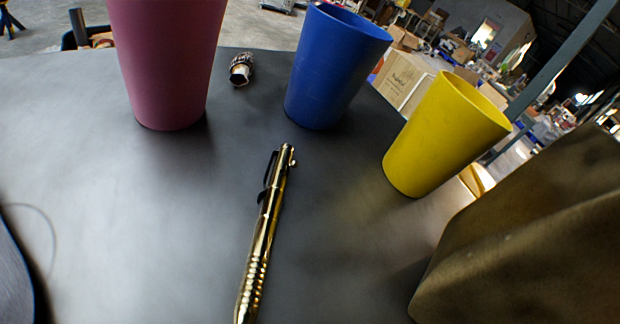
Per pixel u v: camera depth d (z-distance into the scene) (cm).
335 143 21.3
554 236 5.9
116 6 8.0
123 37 9.3
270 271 11.7
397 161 19.2
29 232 7.2
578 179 6.0
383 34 18.2
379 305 12.4
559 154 8.2
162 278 9.3
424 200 20.6
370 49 15.2
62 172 9.9
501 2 594.1
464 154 15.1
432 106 15.5
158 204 11.6
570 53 46.0
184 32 10.2
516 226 7.2
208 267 10.6
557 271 6.0
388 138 25.6
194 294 9.5
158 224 10.9
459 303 9.4
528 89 58.8
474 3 669.0
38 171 9.1
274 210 13.1
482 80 584.5
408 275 14.5
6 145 8.7
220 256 11.2
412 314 11.9
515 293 7.3
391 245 15.8
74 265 7.6
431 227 18.5
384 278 13.8
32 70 12.8
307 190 16.4
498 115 16.5
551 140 419.1
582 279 5.3
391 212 18.0
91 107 13.5
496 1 606.2
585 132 7.7
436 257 11.8
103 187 10.7
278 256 12.5
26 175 8.6
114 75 16.5
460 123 13.9
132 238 9.8
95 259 8.3
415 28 610.0
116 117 14.0
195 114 15.8
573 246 5.4
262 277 10.4
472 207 12.1
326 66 16.3
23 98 11.0
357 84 18.0
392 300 12.9
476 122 13.2
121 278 8.4
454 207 21.7
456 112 13.9
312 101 18.8
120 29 8.9
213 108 18.5
